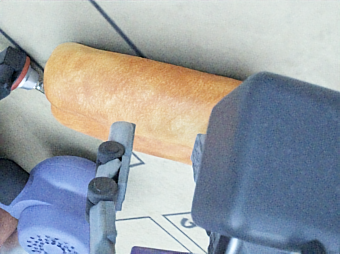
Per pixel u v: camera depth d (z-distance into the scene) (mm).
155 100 224
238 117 57
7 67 282
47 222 320
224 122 63
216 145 65
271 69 236
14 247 440
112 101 232
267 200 52
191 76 226
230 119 60
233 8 213
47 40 282
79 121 255
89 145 373
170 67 234
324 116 55
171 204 407
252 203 52
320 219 53
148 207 430
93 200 165
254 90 55
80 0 244
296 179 53
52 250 341
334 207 53
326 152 55
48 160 356
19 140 413
